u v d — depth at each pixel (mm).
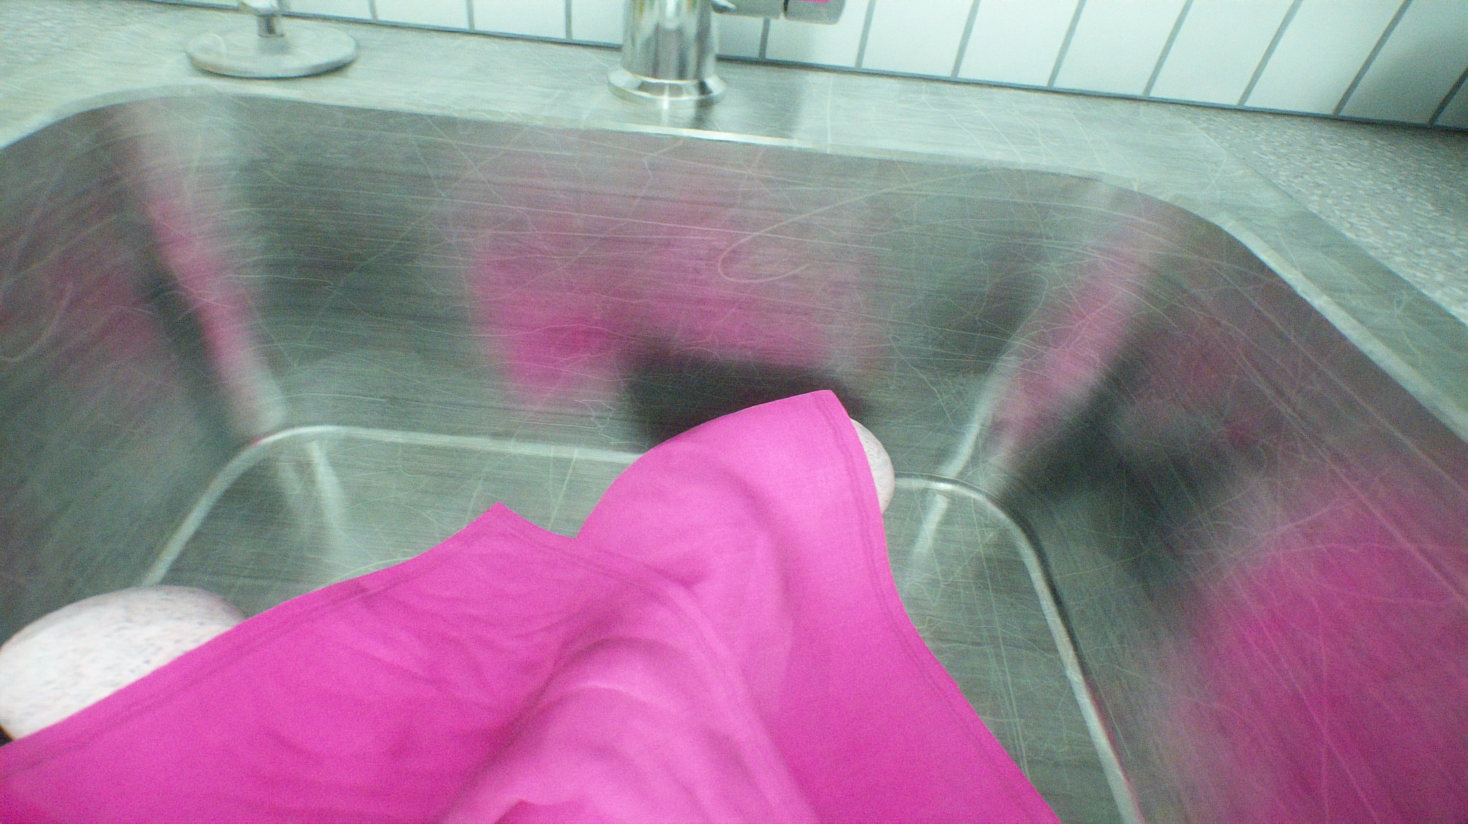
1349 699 203
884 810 267
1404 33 362
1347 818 199
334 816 249
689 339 353
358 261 337
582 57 360
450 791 254
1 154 245
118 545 301
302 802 249
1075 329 329
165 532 327
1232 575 248
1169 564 277
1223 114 382
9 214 248
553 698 230
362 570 328
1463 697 177
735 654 257
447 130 301
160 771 226
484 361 366
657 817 199
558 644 281
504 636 304
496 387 375
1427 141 374
